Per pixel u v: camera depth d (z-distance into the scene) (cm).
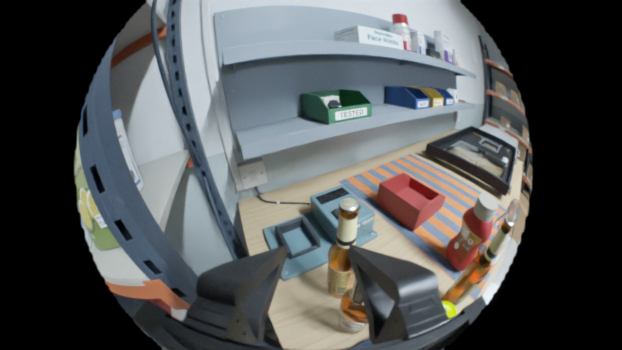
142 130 41.6
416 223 39.9
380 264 8.0
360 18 52.5
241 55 31.3
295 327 25.3
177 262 14.9
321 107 47.5
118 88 31.8
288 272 35.4
